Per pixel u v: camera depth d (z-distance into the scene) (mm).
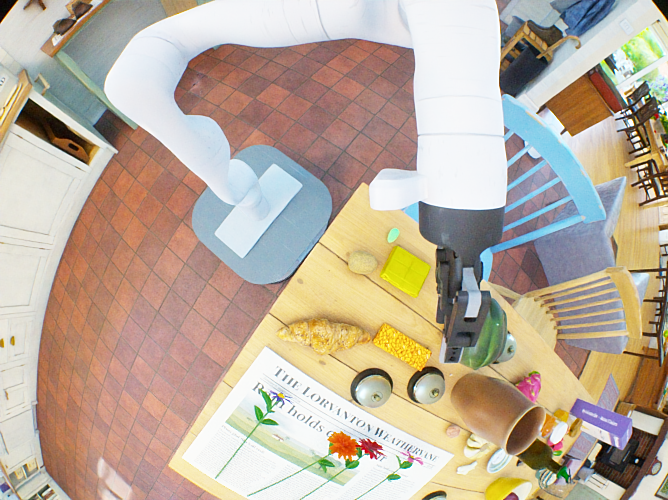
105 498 867
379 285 458
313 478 415
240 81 1219
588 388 1356
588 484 1115
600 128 1615
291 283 442
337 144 1243
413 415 447
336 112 1255
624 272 377
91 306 1053
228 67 1218
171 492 1003
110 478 927
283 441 416
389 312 455
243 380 417
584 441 1340
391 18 142
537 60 943
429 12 96
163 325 1105
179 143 292
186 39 167
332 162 1234
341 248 454
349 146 1248
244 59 1230
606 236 579
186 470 390
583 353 1353
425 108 147
